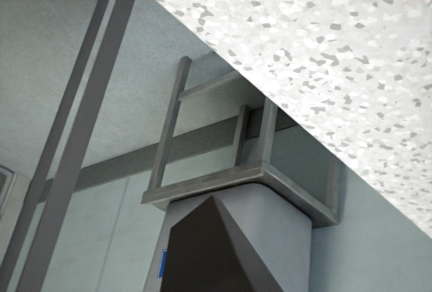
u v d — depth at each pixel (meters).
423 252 1.226
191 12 0.161
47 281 2.120
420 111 0.180
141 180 2.034
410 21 0.150
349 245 1.354
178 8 0.161
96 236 2.052
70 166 0.706
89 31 1.363
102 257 1.968
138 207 1.970
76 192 2.288
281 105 0.190
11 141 2.252
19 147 2.282
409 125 0.187
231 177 1.267
